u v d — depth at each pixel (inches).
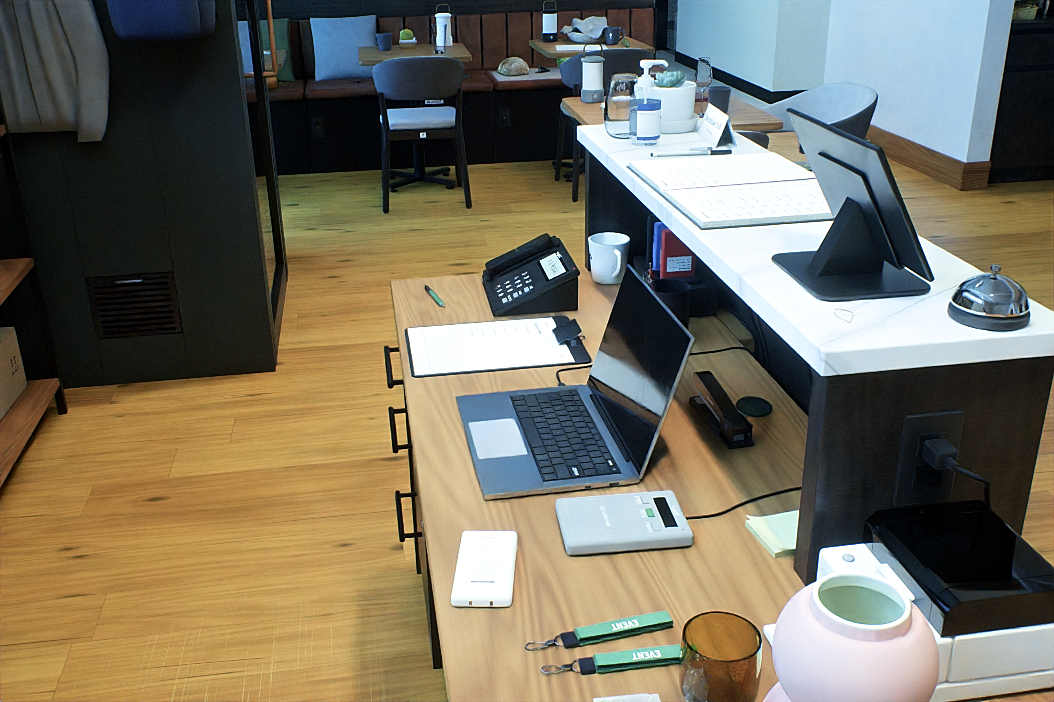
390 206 219.67
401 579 97.94
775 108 170.07
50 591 97.22
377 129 246.50
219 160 130.33
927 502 46.95
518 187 232.41
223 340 139.50
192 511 109.69
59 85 121.38
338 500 111.19
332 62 251.29
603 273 86.00
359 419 128.67
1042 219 202.19
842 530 47.02
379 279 176.82
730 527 52.67
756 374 69.56
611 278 86.11
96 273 133.27
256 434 125.50
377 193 229.82
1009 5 209.16
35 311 133.87
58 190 128.56
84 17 118.42
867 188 46.73
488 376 70.05
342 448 121.86
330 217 212.72
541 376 69.90
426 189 232.27
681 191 64.65
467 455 60.06
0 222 128.91
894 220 46.06
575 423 62.56
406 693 83.75
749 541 51.50
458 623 46.03
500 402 65.37
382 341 151.60
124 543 104.38
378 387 137.13
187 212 132.17
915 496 46.68
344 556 101.58
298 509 109.67
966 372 44.80
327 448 121.92
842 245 49.56
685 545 50.87
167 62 124.91
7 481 116.20
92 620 93.12
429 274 178.73
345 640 89.94
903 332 44.23
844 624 31.91
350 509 109.49
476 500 55.51
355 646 89.19
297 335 154.33
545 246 85.00
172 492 113.35
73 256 131.97
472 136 250.83
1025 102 218.97
